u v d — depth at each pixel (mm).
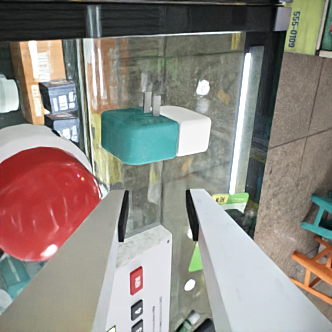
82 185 205
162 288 352
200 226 120
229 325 74
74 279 89
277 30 358
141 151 244
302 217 2725
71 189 198
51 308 78
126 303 314
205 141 279
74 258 99
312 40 1484
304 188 2569
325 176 2704
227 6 319
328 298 2738
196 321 449
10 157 205
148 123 245
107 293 96
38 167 194
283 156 2238
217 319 88
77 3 241
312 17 1461
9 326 73
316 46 1478
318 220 2646
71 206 198
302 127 2247
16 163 199
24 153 206
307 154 2413
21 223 186
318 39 1464
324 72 2168
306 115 2224
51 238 198
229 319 75
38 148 212
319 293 2794
